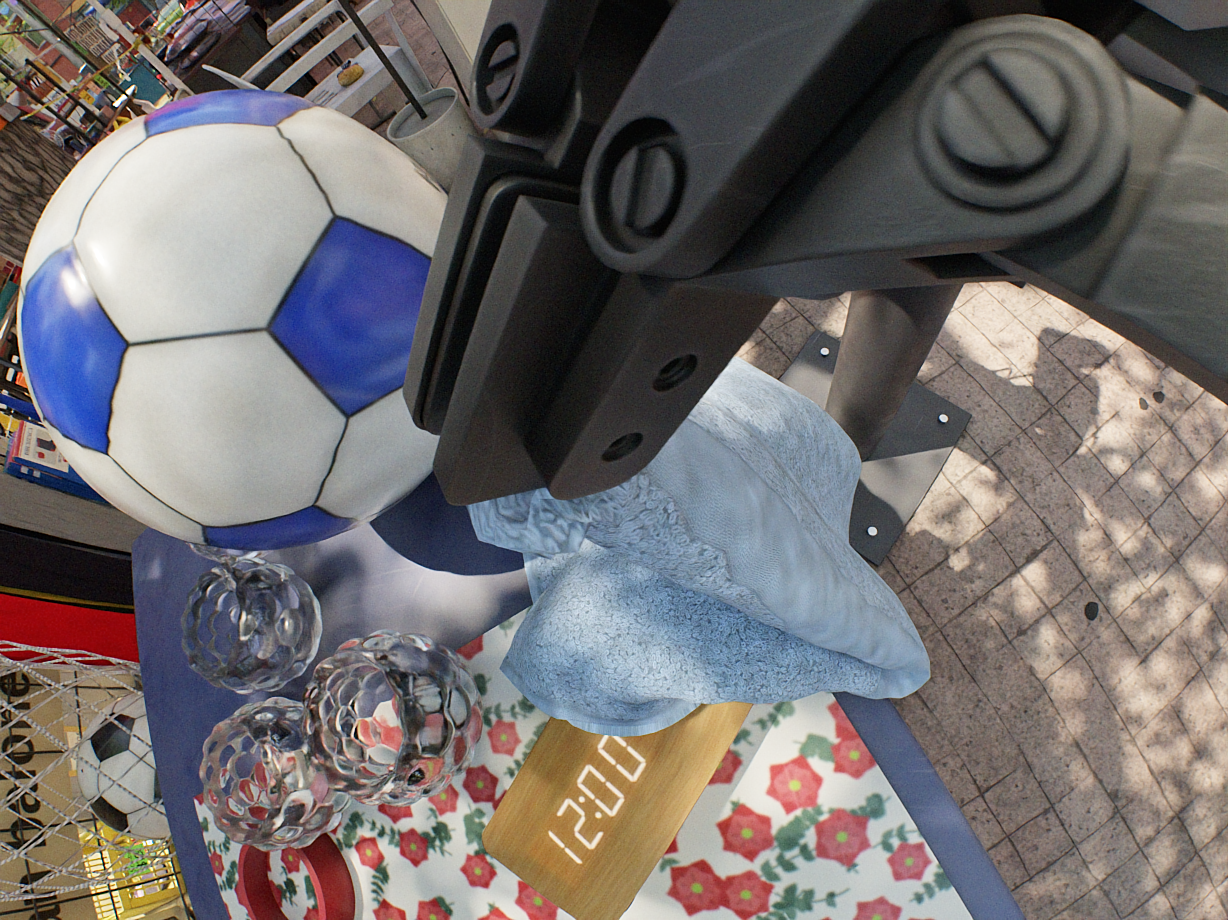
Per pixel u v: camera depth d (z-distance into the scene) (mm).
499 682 251
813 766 196
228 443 136
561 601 205
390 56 1491
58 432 127
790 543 128
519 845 183
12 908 270
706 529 99
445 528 295
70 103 2088
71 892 343
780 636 174
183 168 112
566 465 53
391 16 1335
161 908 1100
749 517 112
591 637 190
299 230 130
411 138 1434
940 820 173
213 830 273
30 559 473
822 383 1039
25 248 798
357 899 230
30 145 706
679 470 93
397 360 171
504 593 270
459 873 222
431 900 220
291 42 1483
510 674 215
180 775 301
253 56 1843
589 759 188
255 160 122
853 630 155
